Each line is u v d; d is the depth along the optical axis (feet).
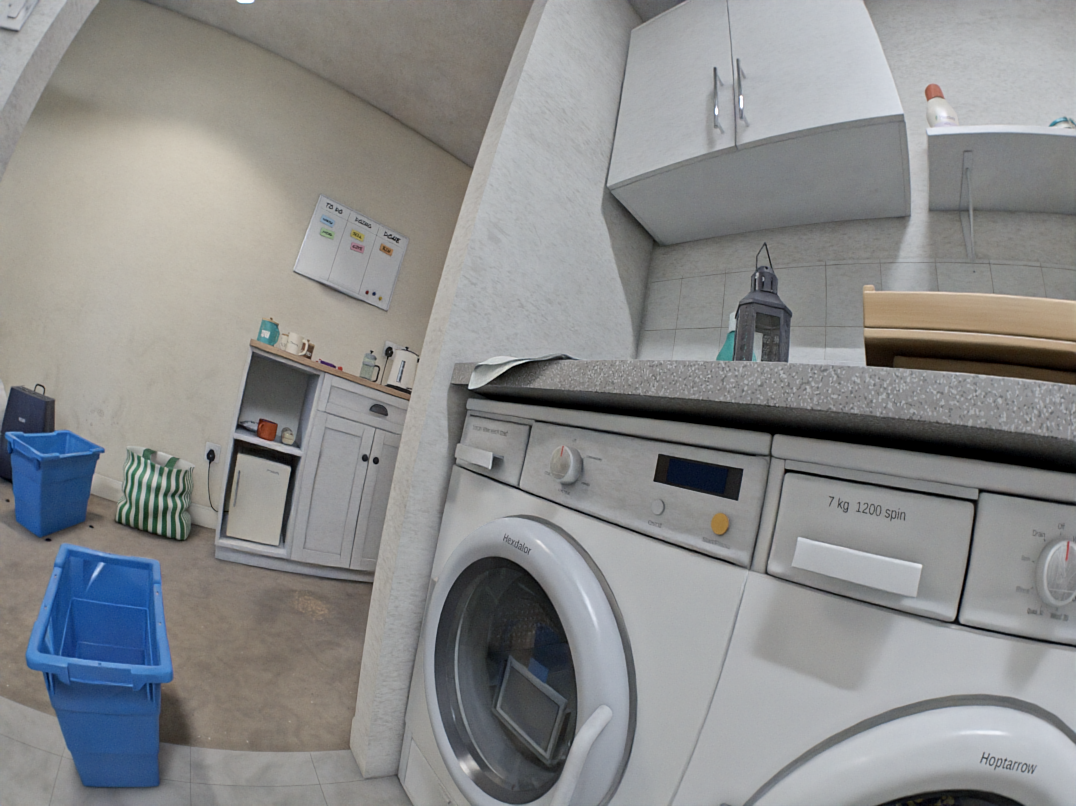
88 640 1.594
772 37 2.121
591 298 3.508
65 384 3.634
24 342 2.979
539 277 3.106
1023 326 0.437
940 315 0.649
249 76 5.033
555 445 1.937
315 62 5.545
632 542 1.502
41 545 2.230
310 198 6.255
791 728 0.854
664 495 1.428
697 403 1.300
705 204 3.098
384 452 6.264
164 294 4.765
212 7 3.845
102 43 2.828
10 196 2.299
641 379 1.454
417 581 2.606
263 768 1.966
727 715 1.026
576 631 1.416
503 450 2.245
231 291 5.554
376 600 2.634
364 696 2.537
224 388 5.628
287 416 6.301
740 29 2.379
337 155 6.451
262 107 5.342
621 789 1.210
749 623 1.072
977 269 1.491
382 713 2.449
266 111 5.408
